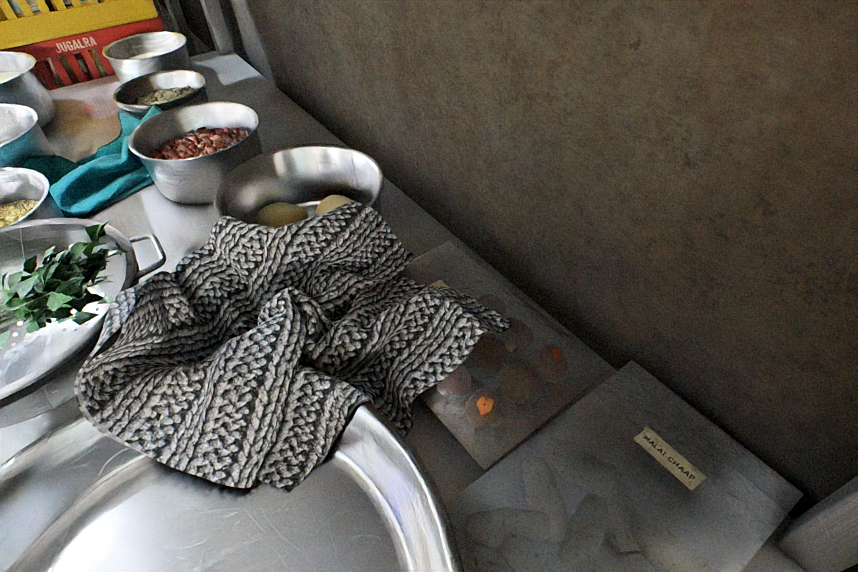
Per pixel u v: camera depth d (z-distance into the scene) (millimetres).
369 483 428
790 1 275
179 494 429
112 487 435
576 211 491
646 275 451
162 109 844
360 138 857
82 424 415
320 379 428
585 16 387
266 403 422
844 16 259
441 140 642
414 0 560
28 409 420
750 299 375
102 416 412
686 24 327
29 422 488
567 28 406
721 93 328
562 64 426
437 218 747
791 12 277
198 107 803
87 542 403
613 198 444
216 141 757
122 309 422
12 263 553
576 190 478
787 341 365
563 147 468
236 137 791
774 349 377
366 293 541
